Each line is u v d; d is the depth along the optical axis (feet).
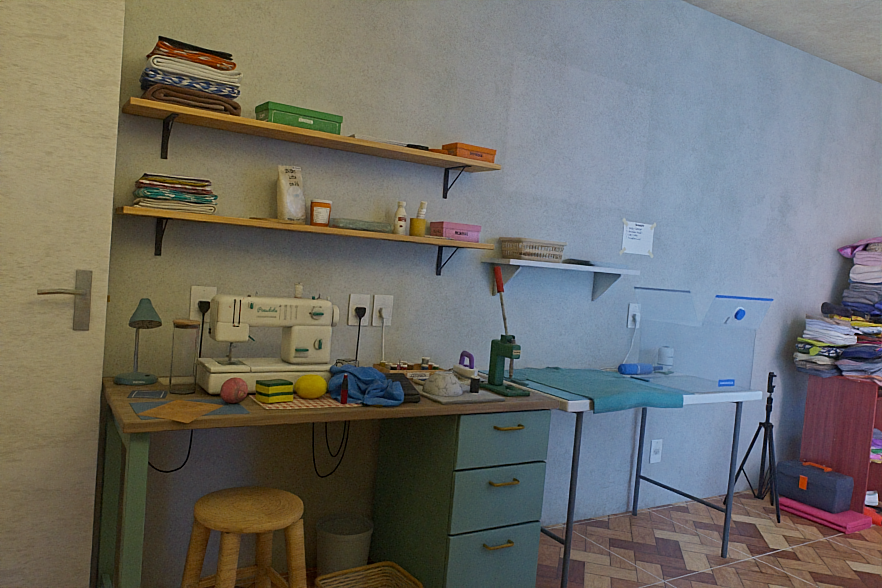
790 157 12.876
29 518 6.144
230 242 7.507
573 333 10.320
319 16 7.826
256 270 7.686
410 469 7.707
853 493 11.776
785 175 12.839
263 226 7.059
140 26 6.858
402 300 8.711
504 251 9.368
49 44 5.921
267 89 7.582
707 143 11.584
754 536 10.643
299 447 8.136
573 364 10.374
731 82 11.784
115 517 6.735
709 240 11.825
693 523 10.992
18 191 5.883
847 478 11.598
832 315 12.806
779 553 10.041
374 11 8.178
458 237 8.550
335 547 7.513
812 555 10.070
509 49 9.264
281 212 7.396
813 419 12.422
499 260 8.944
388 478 8.142
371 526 7.927
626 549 9.717
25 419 6.060
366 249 8.384
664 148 11.036
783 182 12.824
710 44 11.415
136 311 6.307
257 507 6.207
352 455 8.518
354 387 6.703
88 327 6.274
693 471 12.123
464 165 8.480
